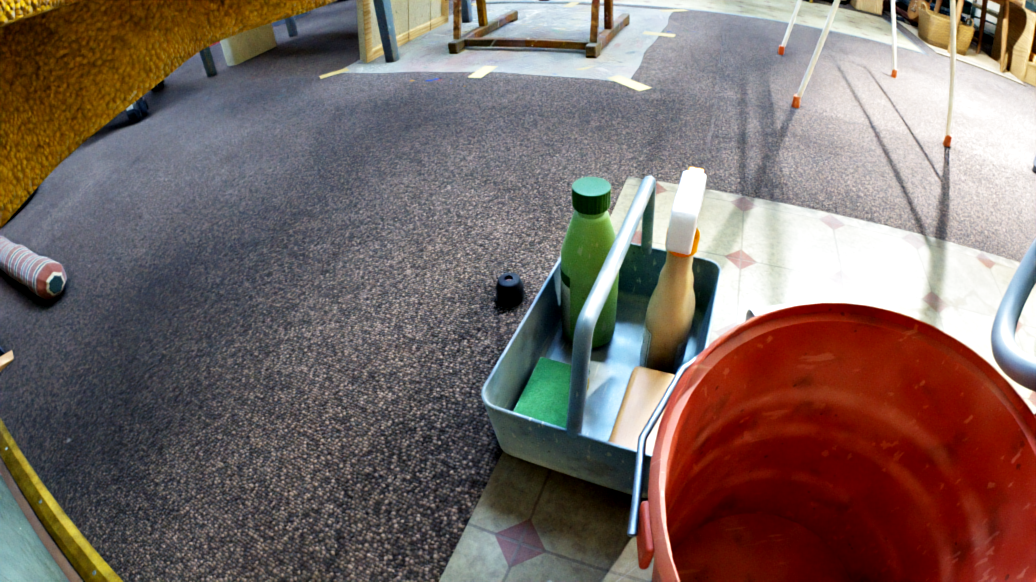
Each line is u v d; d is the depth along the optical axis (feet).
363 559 1.424
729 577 1.265
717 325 2.043
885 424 1.026
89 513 1.493
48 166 0.328
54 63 0.299
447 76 4.904
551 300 1.936
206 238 2.962
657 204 2.767
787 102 3.942
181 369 2.090
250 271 2.628
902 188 2.807
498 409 1.453
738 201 2.744
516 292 2.203
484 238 2.658
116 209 3.555
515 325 2.158
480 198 2.971
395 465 1.683
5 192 0.280
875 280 2.155
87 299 2.600
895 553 1.011
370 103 4.511
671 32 5.885
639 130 3.554
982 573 0.663
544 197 2.922
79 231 3.369
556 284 1.958
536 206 2.855
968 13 6.997
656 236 2.541
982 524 0.731
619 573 1.335
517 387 1.764
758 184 2.895
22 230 3.673
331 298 2.391
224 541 1.458
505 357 1.620
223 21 0.455
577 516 1.488
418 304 2.307
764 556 1.293
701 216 2.651
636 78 4.466
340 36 7.408
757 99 3.992
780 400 1.110
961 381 0.832
